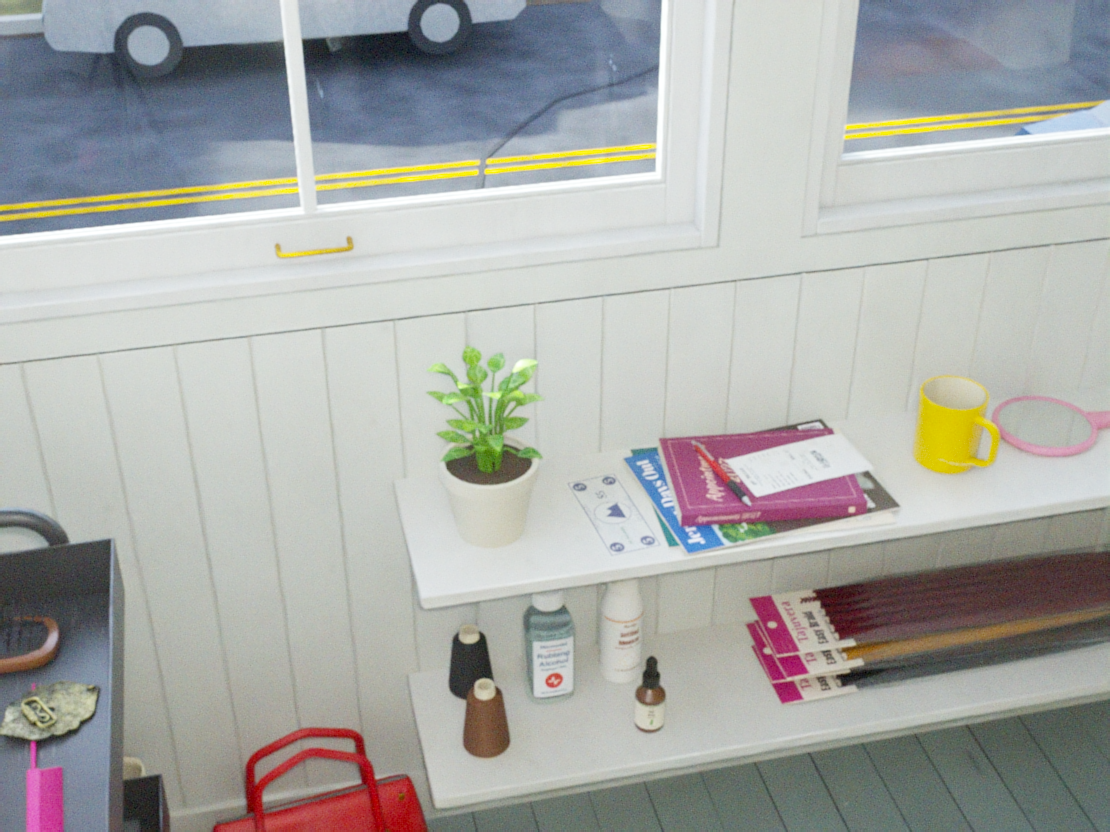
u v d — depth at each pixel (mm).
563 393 1829
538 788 1855
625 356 1820
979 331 1923
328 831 1890
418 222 1713
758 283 1808
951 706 1955
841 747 2266
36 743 1255
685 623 2076
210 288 1659
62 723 1268
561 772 1861
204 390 1716
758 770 2227
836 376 1908
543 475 1847
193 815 2045
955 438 1811
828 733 1921
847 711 1948
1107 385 2017
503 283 1734
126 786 1554
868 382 1925
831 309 1852
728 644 2057
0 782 1219
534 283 1743
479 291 1733
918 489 1819
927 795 2185
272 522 1836
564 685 1948
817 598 1992
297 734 1846
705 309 1810
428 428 1811
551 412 1839
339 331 1715
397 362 1758
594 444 1880
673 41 1668
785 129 1711
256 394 1738
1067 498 1802
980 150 1836
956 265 1859
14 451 1702
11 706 1279
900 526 1760
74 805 1198
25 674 1325
